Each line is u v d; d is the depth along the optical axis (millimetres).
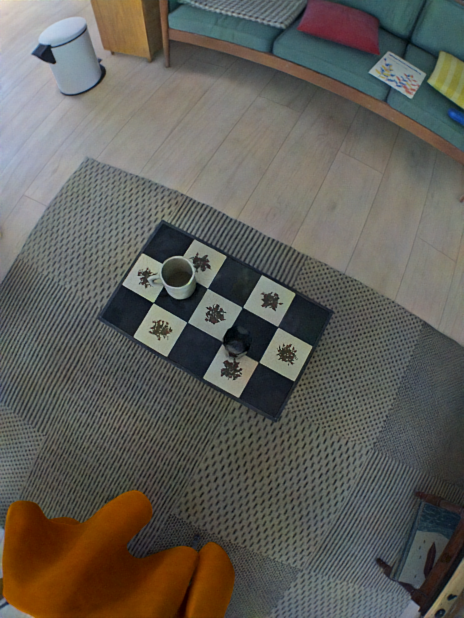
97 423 1325
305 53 1292
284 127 1648
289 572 1197
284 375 990
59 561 692
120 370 1373
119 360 1381
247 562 1209
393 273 1487
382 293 1466
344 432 1333
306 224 1527
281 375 990
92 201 1532
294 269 1474
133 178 1559
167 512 1254
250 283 1045
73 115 1663
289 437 1328
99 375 1366
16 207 1534
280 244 1497
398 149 1646
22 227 1509
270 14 1302
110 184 1552
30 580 570
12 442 1291
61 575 597
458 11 1009
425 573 933
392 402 1360
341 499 1272
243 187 1561
